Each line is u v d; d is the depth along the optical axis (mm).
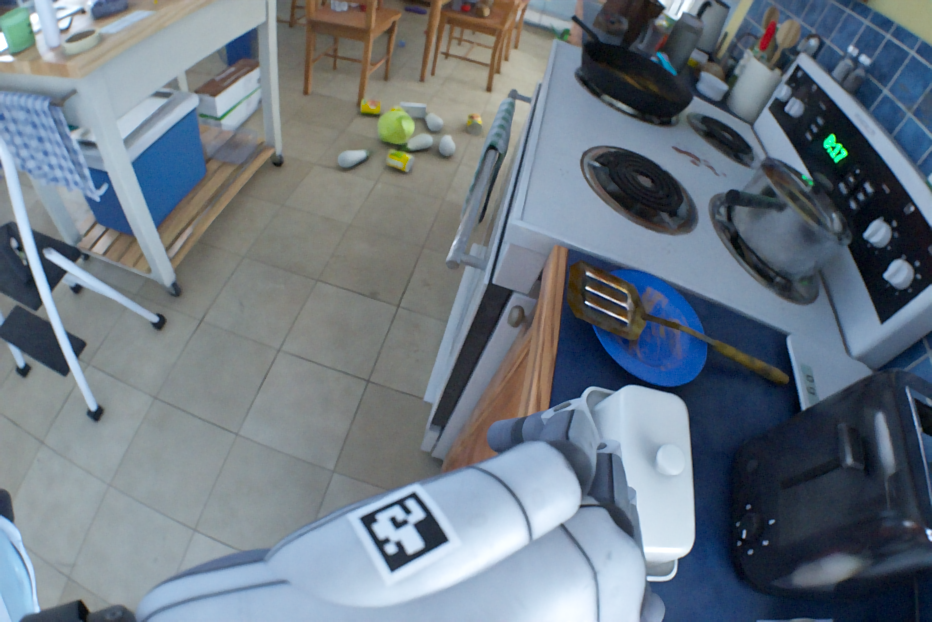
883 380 244
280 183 1769
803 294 579
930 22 426
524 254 547
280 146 1757
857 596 279
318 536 70
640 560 85
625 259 519
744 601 309
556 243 520
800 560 258
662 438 328
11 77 690
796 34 741
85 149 1044
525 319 589
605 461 121
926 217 413
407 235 1732
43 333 951
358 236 1681
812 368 468
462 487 79
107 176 1086
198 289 1406
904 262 436
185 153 1368
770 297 558
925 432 257
